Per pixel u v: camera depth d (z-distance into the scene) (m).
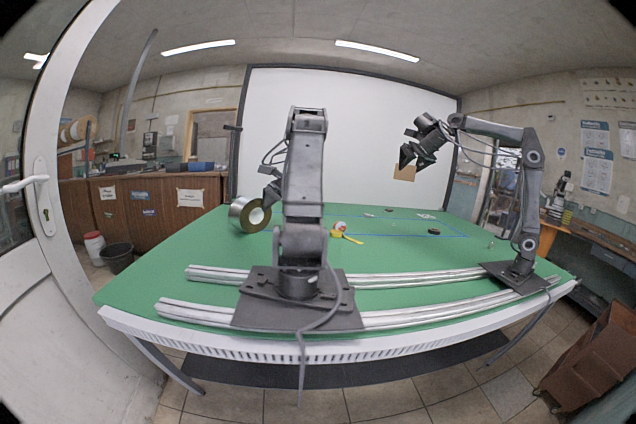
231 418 0.381
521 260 0.380
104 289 0.254
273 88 1.006
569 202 1.238
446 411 0.405
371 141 1.190
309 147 0.345
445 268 0.518
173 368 0.370
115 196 1.203
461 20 0.780
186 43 1.444
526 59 0.909
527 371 0.464
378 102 1.091
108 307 0.217
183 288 0.339
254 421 0.391
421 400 0.508
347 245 0.649
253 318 0.260
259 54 2.198
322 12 1.127
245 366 0.540
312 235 0.289
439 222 1.046
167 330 0.225
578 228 0.955
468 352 0.594
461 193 3.292
